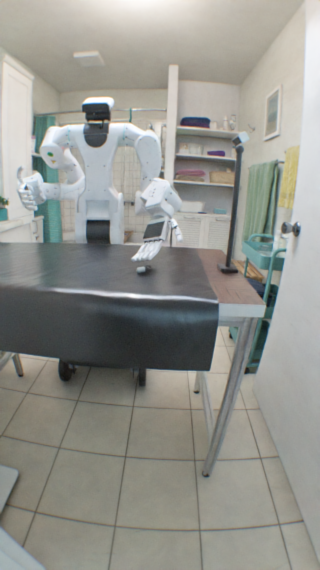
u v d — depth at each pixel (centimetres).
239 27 143.2
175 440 107.5
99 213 114.8
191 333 59.2
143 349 60.8
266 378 121.0
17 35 148.0
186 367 62.4
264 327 185.8
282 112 156.8
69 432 107.4
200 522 71.9
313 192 85.4
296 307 98.2
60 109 301.0
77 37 163.5
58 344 61.7
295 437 86.3
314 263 86.2
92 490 82.1
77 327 59.9
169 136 247.7
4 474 79.9
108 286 64.5
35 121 247.1
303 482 74.2
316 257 84.9
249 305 59.0
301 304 94.5
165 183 80.8
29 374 141.9
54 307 59.0
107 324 59.2
